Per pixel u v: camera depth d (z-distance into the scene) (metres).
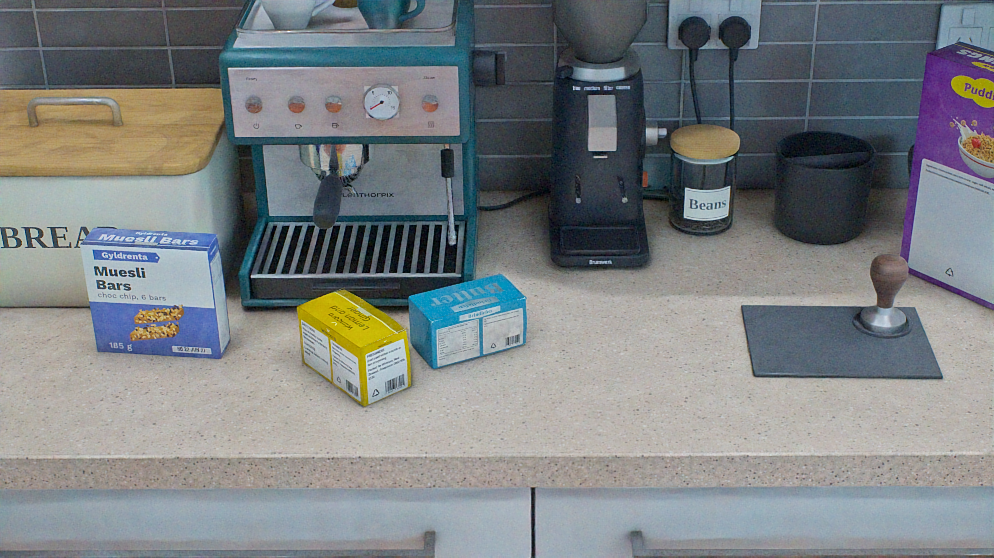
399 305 1.704
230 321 1.699
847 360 1.600
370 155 1.680
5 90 1.844
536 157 1.975
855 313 1.683
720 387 1.565
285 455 1.468
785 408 1.528
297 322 1.696
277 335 1.671
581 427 1.502
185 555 1.510
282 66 1.575
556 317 1.699
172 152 1.668
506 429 1.501
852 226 1.845
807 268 1.796
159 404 1.549
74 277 1.710
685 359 1.615
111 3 1.879
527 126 1.954
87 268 1.592
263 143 1.621
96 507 1.530
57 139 1.705
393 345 1.535
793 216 1.846
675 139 1.845
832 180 1.799
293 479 1.479
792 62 1.907
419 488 1.514
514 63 1.912
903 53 1.900
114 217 1.673
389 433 1.497
